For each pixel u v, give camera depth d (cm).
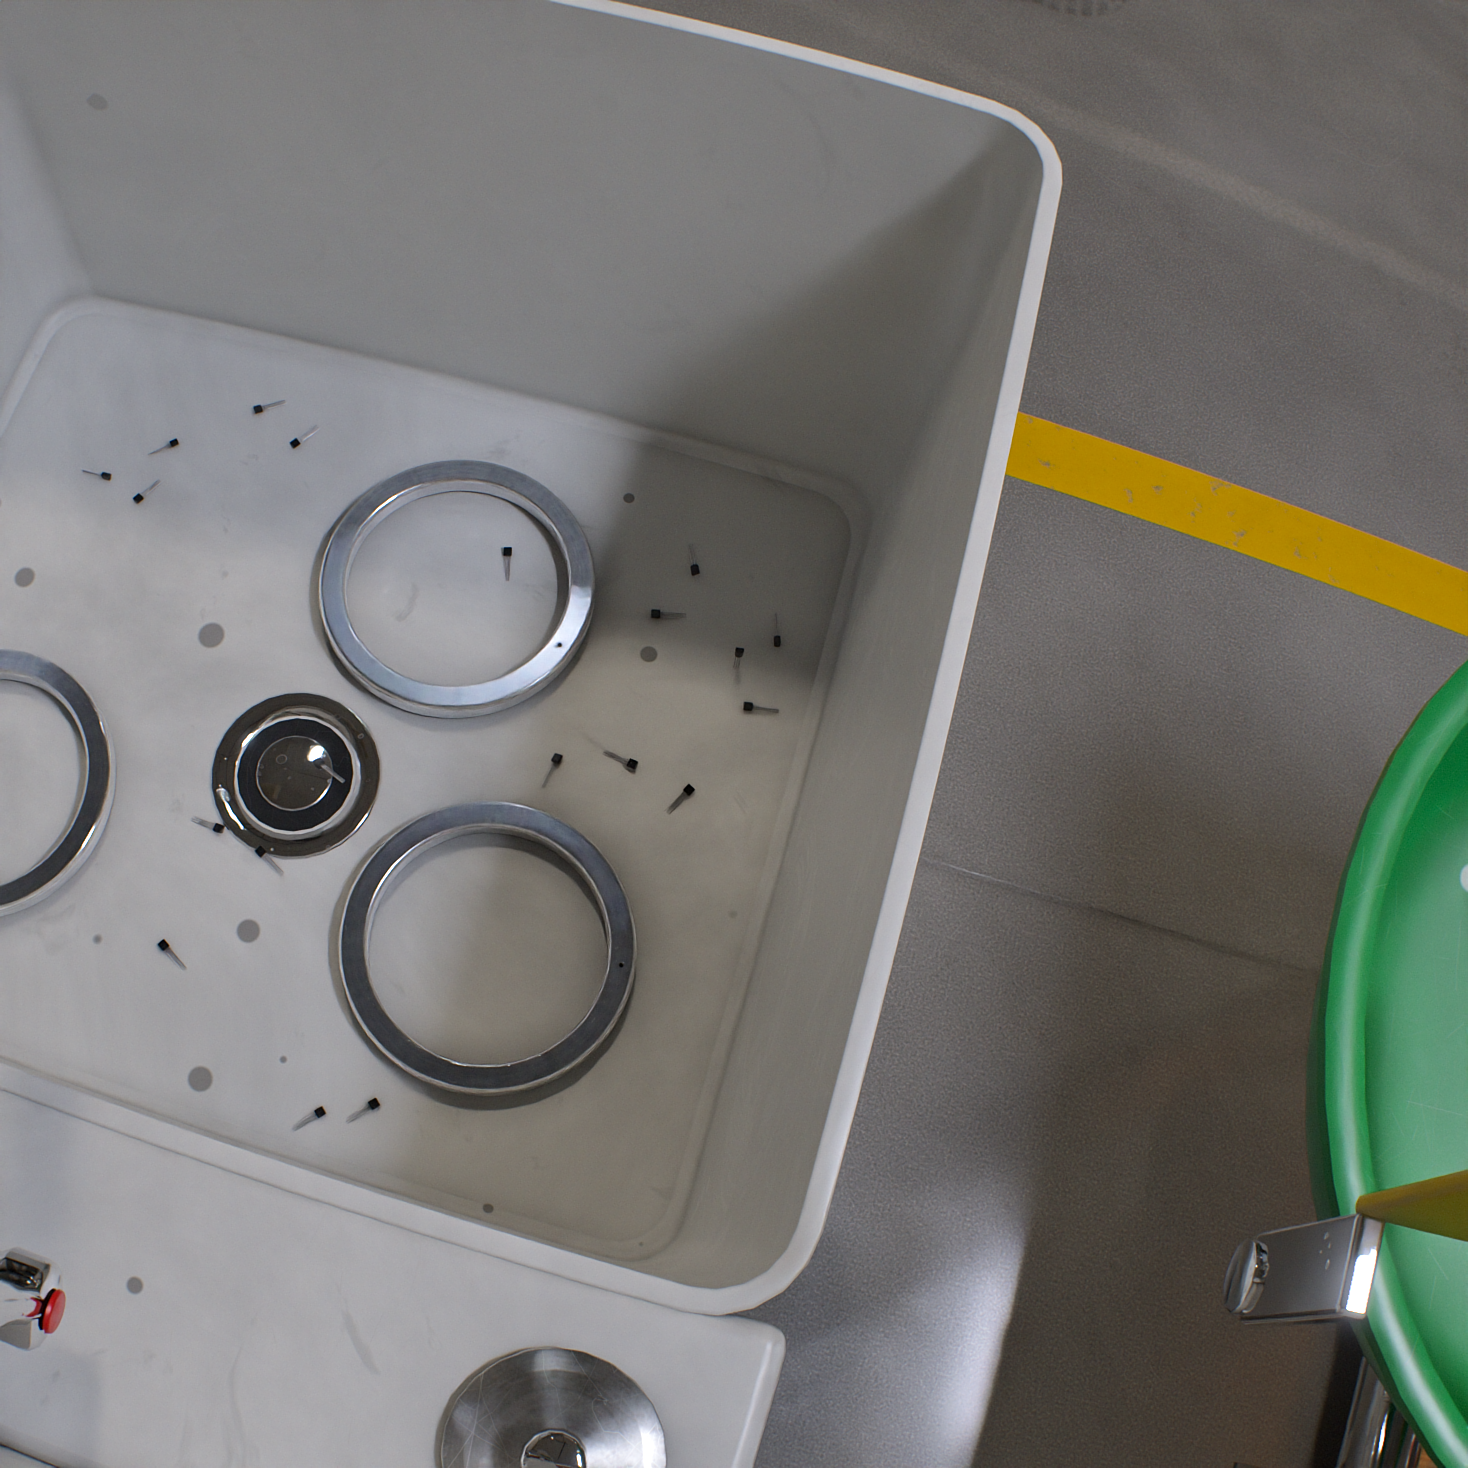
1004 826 146.1
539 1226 80.4
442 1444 47.8
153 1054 81.8
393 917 84.6
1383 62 179.0
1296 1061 141.2
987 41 173.9
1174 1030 141.5
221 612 88.9
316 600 89.4
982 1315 133.6
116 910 83.8
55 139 80.6
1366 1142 38.1
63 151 81.5
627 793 87.1
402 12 67.2
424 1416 48.4
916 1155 137.3
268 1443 47.8
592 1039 81.9
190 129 77.8
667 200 75.0
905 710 61.0
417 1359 48.9
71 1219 49.4
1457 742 44.8
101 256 90.1
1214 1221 136.7
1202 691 151.1
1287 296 165.8
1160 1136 138.7
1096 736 149.1
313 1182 50.3
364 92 72.7
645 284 81.3
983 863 145.0
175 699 87.3
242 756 86.6
